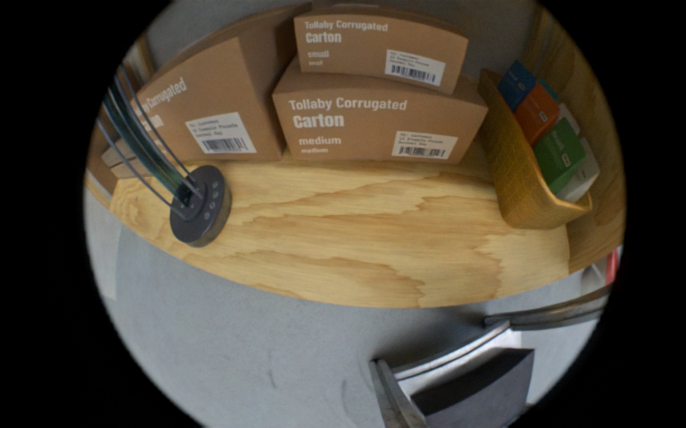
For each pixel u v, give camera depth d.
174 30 0.281
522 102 0.264
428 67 0.213
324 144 0.333
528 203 0.232
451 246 0.300
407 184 0.349
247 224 0.313
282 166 0.364
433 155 0.351
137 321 0.289
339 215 0.323
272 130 0.311
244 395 0.289
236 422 0.197
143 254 0.456
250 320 0.422
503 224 0.314
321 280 0.278
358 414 0.294
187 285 0.440
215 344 0.366
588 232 0.237
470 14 0.338
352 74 0.255
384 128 0.300
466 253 0.293
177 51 0.408
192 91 0.204
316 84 0.243
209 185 0.306
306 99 0.250
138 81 0.388
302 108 0.264
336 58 0.232
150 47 0.262
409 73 0.230
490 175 0.363
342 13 0.170
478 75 0.568
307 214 0.323
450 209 0.328
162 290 0.410
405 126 0.294
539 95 0.212
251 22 0.191
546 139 0.213
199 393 0.229
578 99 0.213
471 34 0.416
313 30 0.193
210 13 0.310
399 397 0.166
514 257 0.284
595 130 0.171
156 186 0.349
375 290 0.272
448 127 0.287
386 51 0.208
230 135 0.306
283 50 0.265
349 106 0.264
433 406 0.165
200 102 0.228
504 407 0.100
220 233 0.304
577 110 0.239
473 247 0.297
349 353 0.397
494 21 0.317
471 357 0.259
